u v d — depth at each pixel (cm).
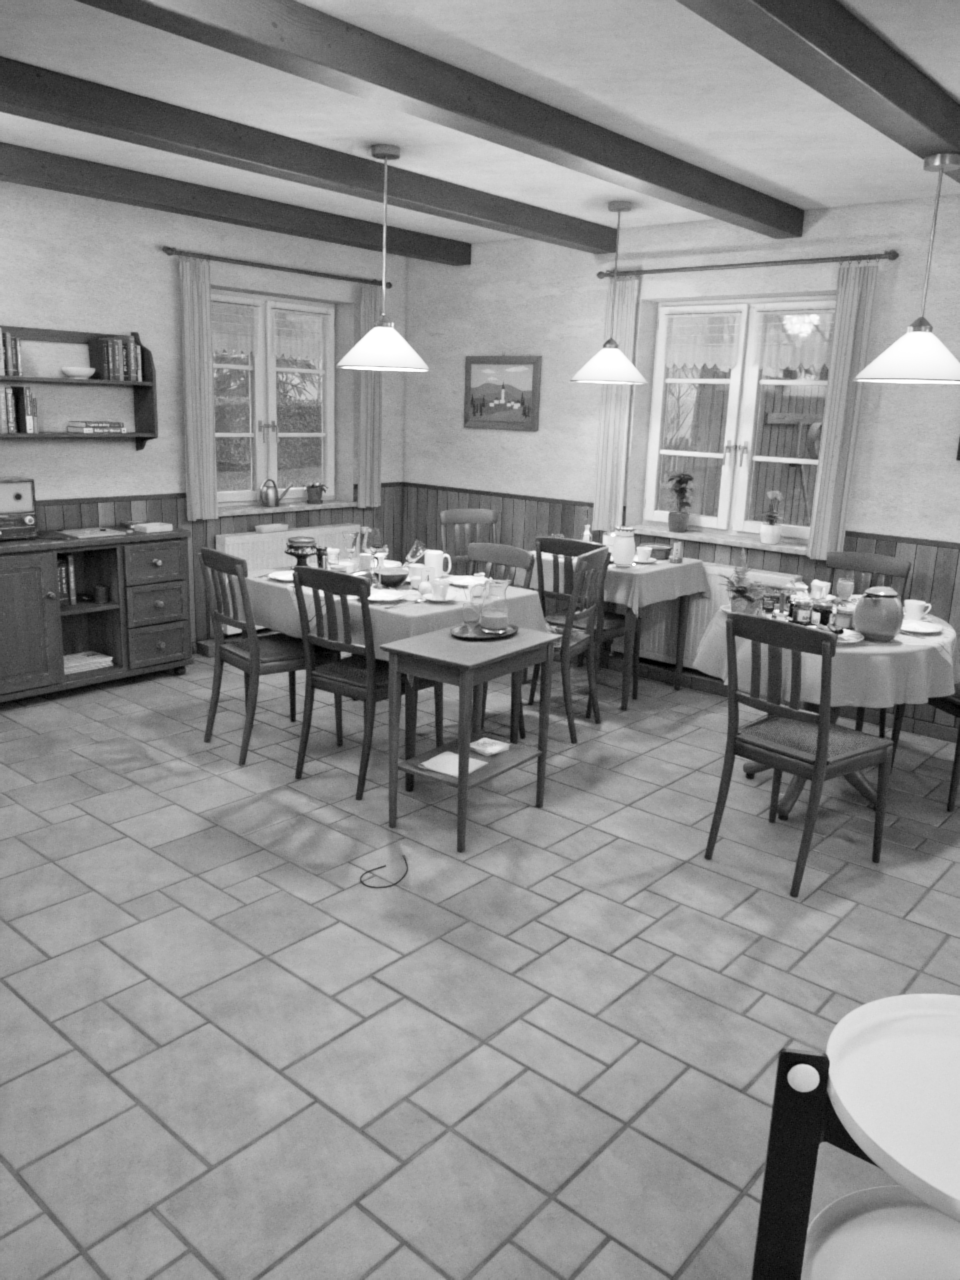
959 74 291.9
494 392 638.0
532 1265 181.9
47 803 376.6
